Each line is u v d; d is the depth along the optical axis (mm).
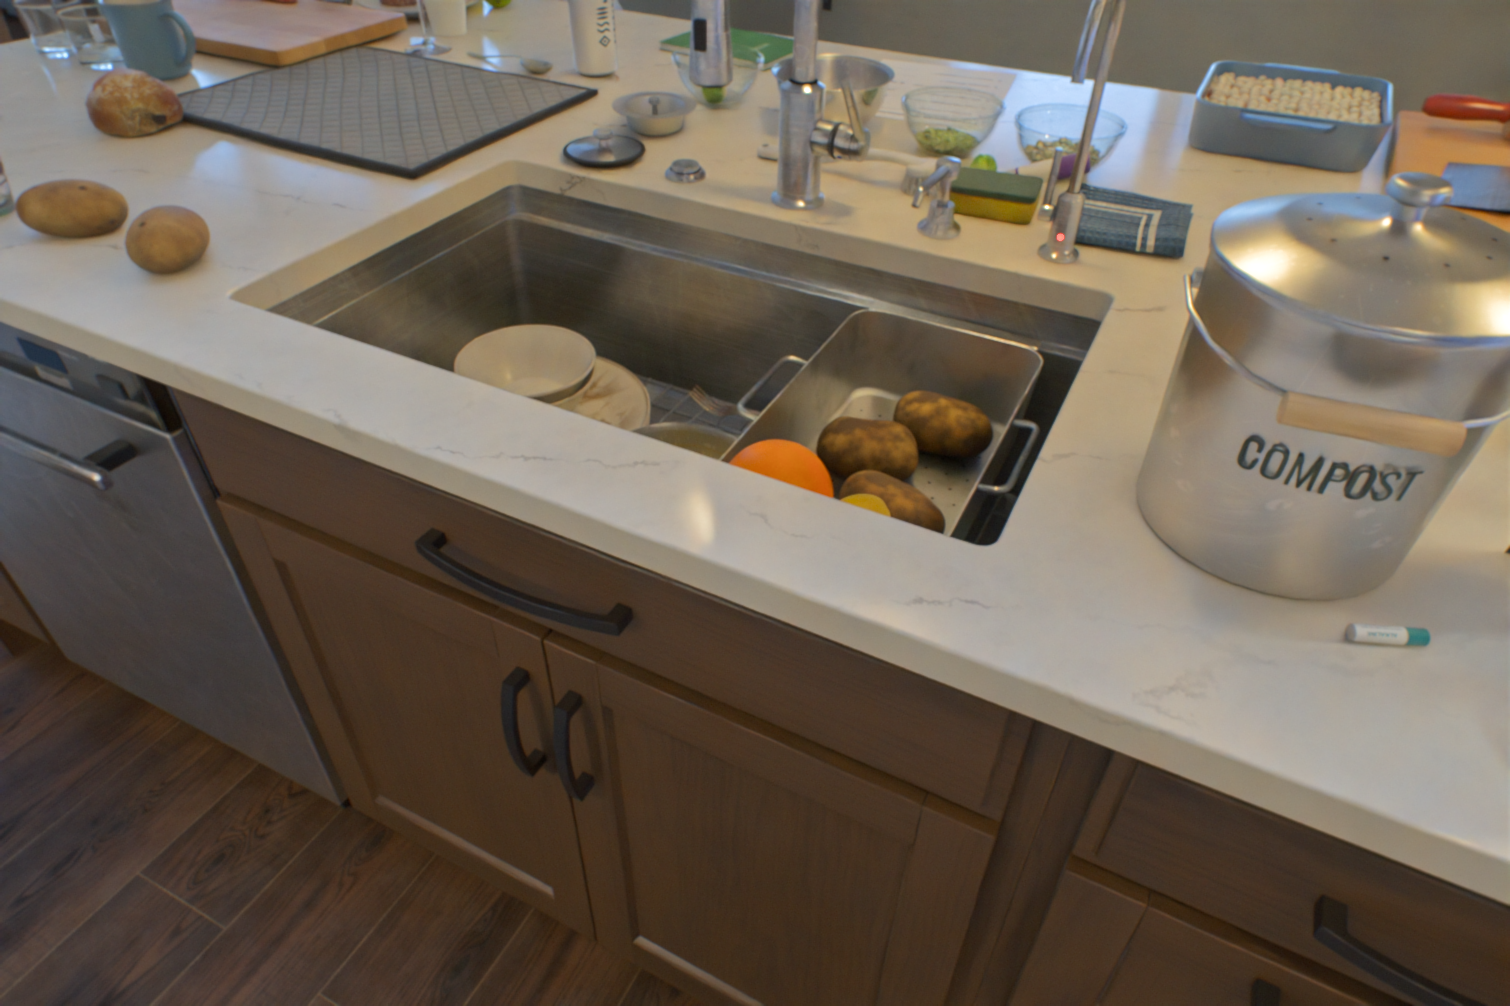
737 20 3276
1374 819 493
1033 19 2856
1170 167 1189
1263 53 2647
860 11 3072
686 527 648
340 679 1130
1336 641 578
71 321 847
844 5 3084
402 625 975
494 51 1540
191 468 989
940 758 679
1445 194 507
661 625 747
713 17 795
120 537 1167
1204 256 992
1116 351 841
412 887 1403
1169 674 555
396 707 1101
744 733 779
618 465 701
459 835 1241
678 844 967
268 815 1491
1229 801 575
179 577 1154
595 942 1344
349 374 790
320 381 781
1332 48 2573
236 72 1418
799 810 823
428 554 800
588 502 667
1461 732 528
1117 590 608
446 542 824
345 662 1095
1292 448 542
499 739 1023
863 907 865
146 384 919
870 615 587
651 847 999
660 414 1221
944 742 667
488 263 1208
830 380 1015
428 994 1288
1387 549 578
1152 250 981
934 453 981
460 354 1064
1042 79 1472
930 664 581
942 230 1015
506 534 776
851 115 964
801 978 1008
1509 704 544
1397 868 545
